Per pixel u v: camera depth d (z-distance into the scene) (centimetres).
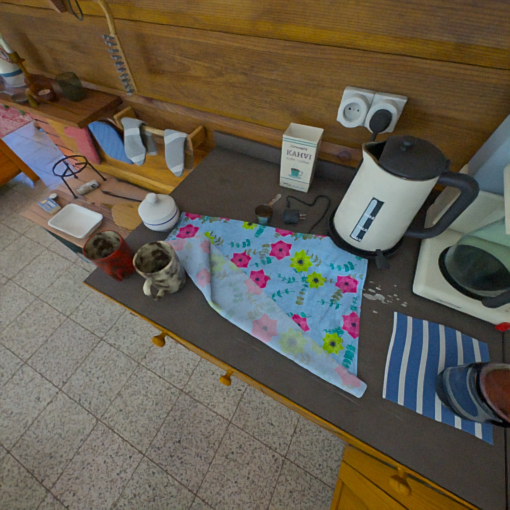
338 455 107.8
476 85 42.8
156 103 81.6
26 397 124.1
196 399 121.3
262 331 46.6
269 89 60.1
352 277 51.0
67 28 73.7
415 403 40.1
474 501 33.9
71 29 73.4
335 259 52.1
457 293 46.2
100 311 148.1
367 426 38.8
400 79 47.0
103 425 116.6
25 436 115.2
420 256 52.9
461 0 36.5
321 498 100.6
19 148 245.6
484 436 37.6
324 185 69.4
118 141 103.3
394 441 37.7
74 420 118.1
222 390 123.0
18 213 195.7
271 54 53.9
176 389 123.9
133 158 96.5
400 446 37.4
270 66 55.9
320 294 51.1
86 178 137.7
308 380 42.6
